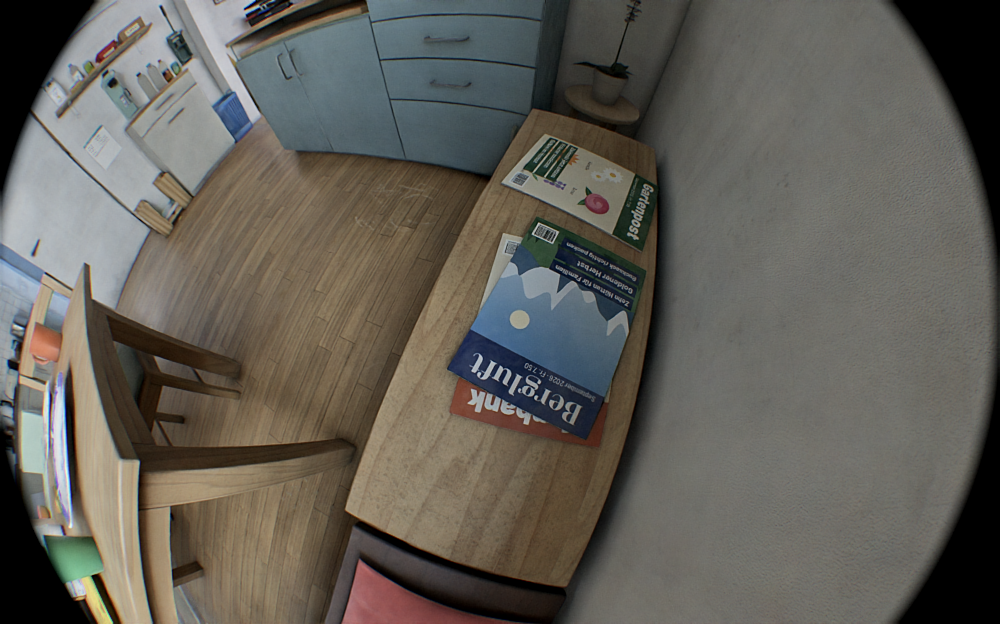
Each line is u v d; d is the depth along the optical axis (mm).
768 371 172
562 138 586
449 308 428
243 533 566
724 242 295
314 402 785
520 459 353
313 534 619
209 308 889
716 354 264
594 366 387
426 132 899
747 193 246
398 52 582
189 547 450
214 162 1226
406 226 1022
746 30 167
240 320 875
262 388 787
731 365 231
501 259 452
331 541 618
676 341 371
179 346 502
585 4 538
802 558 53
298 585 523
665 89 633
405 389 384
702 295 330
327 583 549
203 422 708
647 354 458
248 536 566
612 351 395
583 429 356
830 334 107
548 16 441
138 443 128
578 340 401
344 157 1193
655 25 509
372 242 997
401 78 680
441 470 345
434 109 788
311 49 555
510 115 740
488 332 403
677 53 515
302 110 861
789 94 131
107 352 164
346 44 549
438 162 1040
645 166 567
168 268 978
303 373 817
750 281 229
